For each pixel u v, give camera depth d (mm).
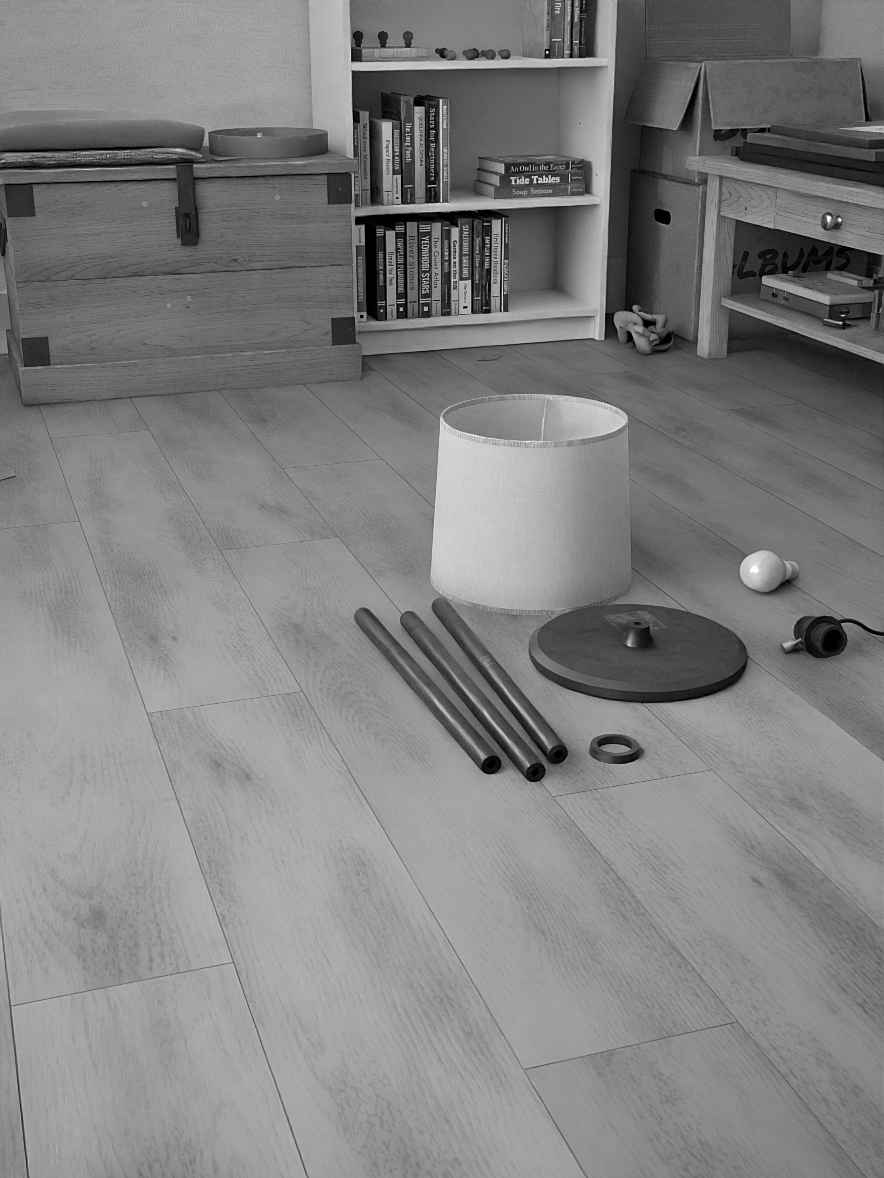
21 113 3103
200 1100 1112
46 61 3289
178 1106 1106
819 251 3580
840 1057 1155
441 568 2047
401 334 3447
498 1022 1194
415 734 1662
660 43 3609
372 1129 1082
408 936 1303
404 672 1778
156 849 1439
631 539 2261
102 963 1270
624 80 3714
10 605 2022
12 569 2150
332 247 3118
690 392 3107
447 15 3490
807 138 3008
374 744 1640
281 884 1381
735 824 1479
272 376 3158
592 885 1377
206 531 2302
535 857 1423
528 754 1568
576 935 1304
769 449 2711
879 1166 1049
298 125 3503
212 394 3105
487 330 3510
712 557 2187
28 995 1230
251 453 2699
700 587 2075
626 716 1702
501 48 3555
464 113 3579
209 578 2114
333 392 3119
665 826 1475
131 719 1699
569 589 1980
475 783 1557
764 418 2911
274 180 3035
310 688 1774
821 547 2225
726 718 1697
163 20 3335
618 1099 1111
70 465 2632
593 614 1927
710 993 1228
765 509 2392
